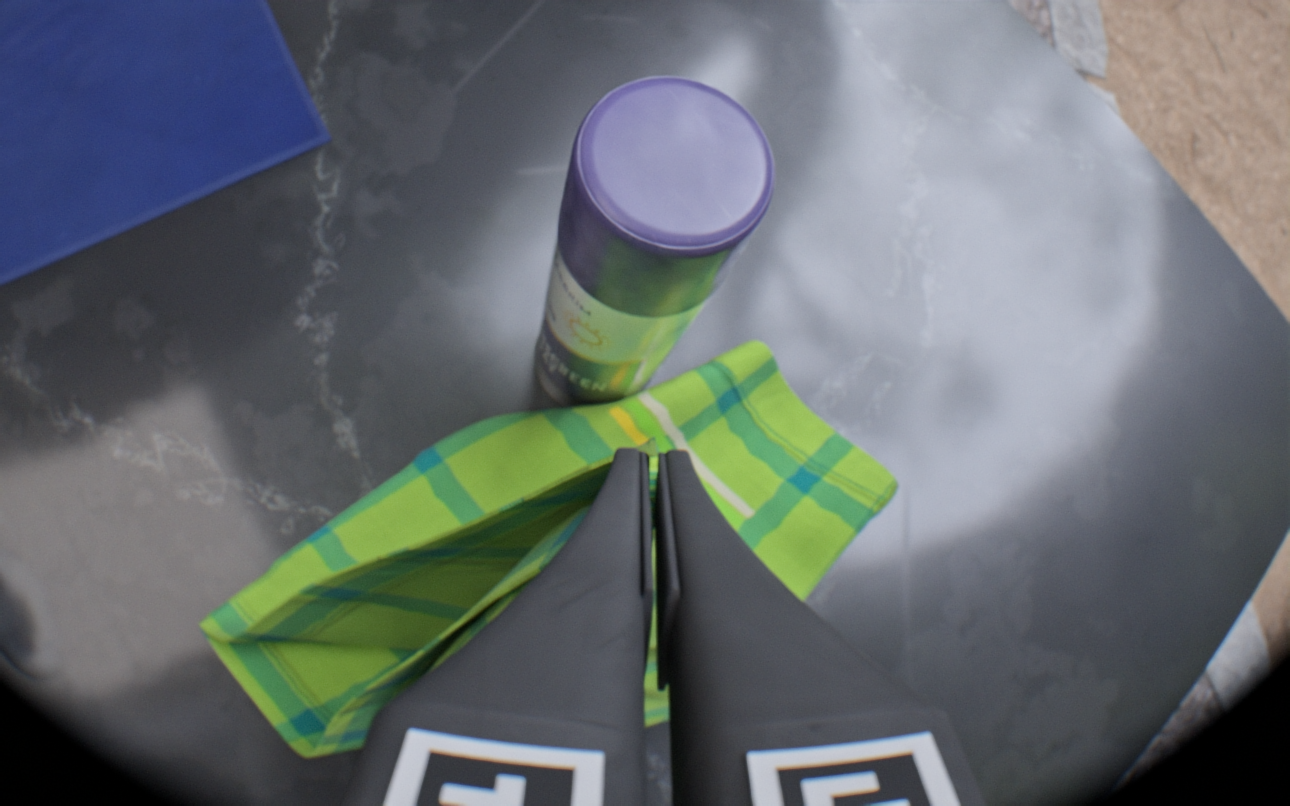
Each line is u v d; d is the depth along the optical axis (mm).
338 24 417
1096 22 1693
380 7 428
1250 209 1404
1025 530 285
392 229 349
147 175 339
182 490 251
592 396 287
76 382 267
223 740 182
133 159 343
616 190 186
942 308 360
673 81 209
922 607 261
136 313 296
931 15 487
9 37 369
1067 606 258
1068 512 291
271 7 416
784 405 317
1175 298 373
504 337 326
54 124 343
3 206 308
